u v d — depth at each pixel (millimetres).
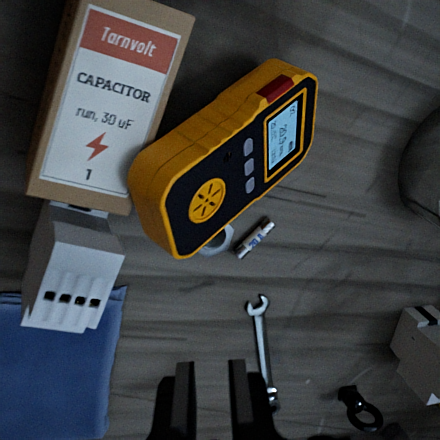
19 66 268
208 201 268
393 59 344
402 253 437
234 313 402
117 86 236
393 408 547
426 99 369
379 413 473
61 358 358
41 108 270
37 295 243
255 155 278
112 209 264
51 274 240
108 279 252
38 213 309
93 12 219
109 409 404
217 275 379
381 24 329
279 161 307
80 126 238
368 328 469
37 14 259
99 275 249
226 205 284
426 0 332
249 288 396
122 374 392
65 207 288
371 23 326
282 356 446
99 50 227
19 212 304
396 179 395
